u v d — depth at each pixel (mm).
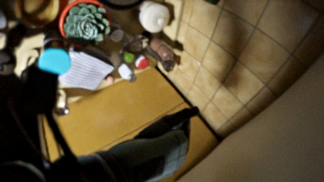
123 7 147
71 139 463
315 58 157
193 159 464
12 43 184
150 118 559
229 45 345
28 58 263
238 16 281
